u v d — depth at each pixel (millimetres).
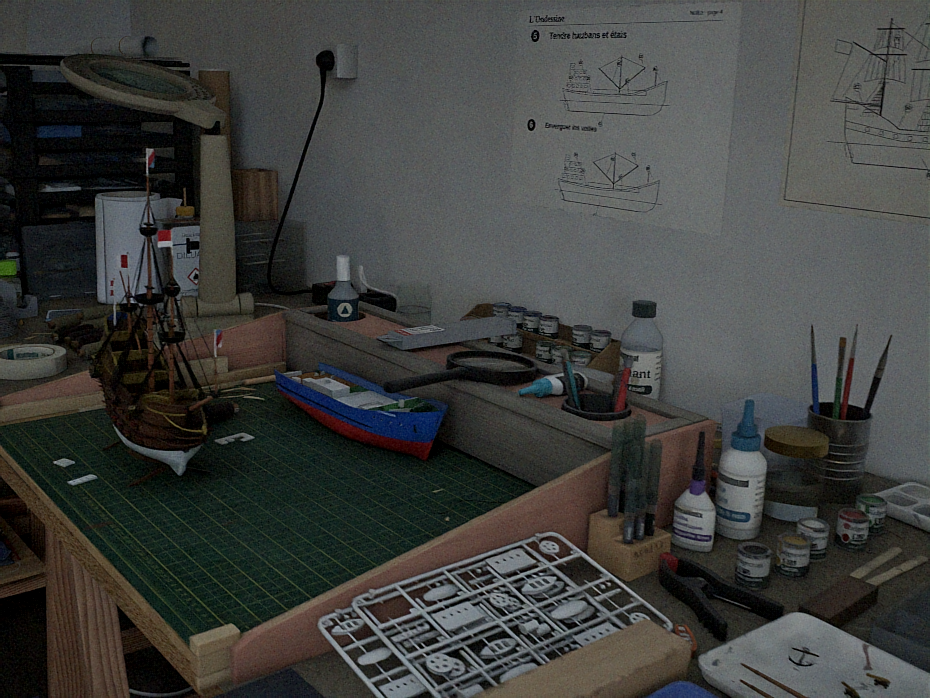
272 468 1095
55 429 1191
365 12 1868
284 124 2153
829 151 1180
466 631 768
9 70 1826
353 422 1164
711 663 757
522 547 884
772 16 1215
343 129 1978
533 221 1592
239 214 2051
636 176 1414
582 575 905
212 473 1076
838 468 1070
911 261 1121
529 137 1571
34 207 1905
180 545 908
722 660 764
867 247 1160
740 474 969
